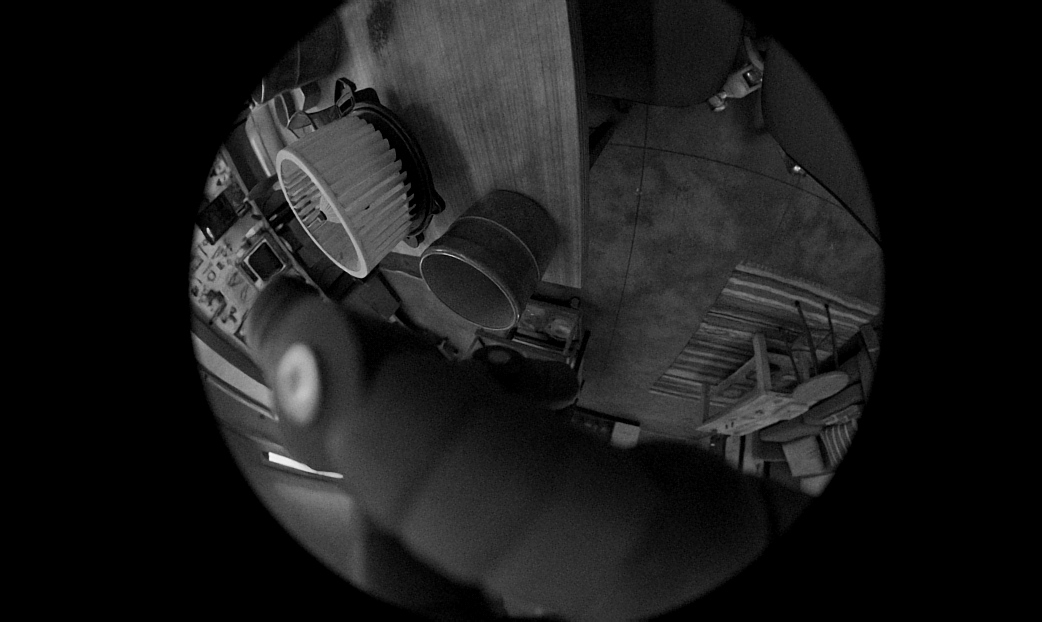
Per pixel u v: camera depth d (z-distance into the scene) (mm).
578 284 301
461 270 265
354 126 137
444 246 172
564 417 57
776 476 1104
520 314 202
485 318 252
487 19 105
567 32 104
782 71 74
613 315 1505
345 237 240
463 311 254
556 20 98
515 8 95
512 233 195
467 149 211
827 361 883
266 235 1242
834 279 594
